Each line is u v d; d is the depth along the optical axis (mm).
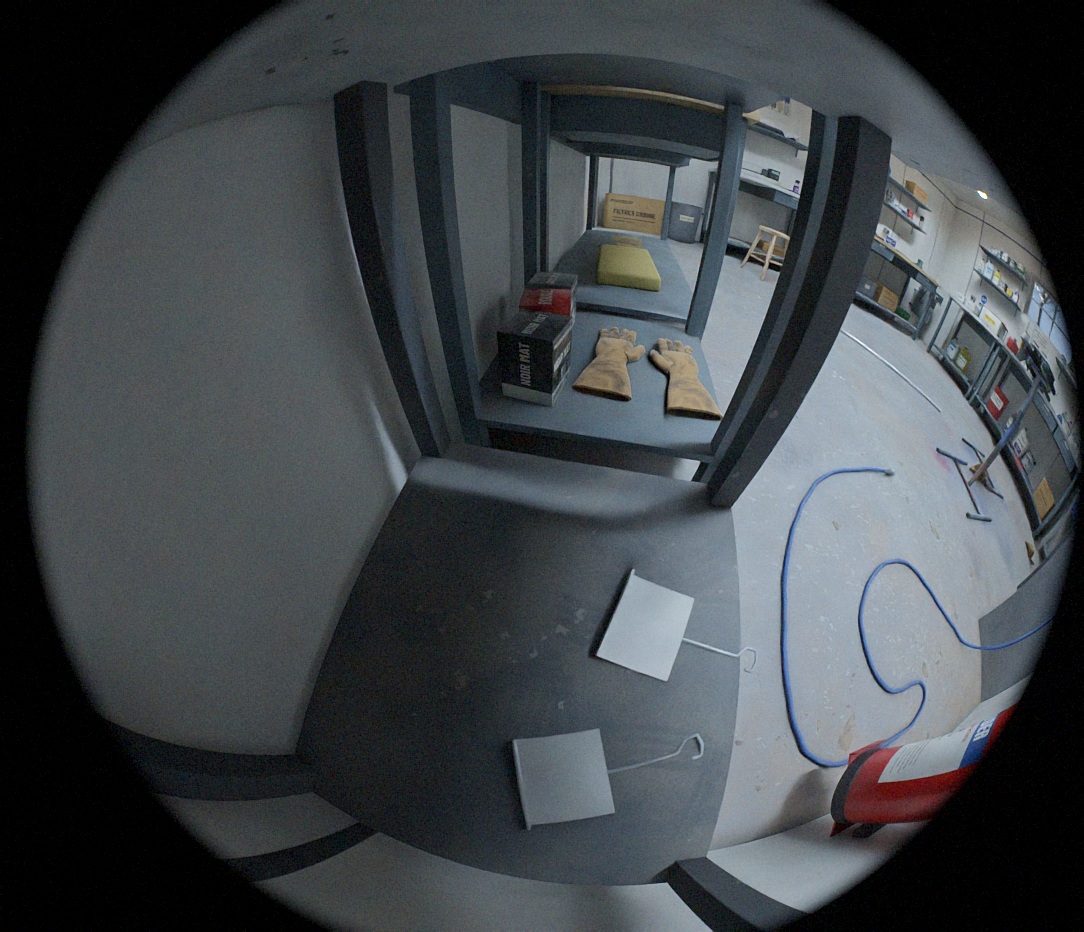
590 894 113
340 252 268
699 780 200
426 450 492
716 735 236
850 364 1239
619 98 516
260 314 195
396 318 318
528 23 73
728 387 983
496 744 243
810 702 359
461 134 381
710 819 159
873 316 2221
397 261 285
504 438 807
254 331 194
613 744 243
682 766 217
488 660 308
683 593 360
